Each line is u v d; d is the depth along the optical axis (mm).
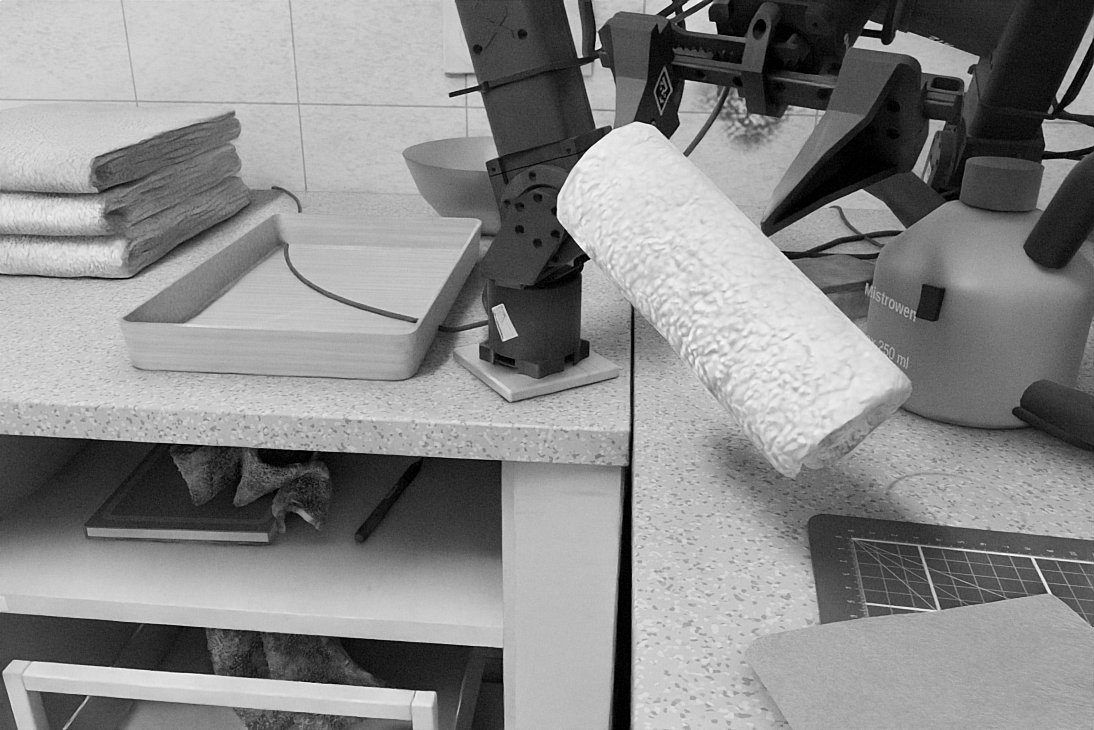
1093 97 1018
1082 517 461
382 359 597
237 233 938
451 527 763
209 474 765
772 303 341
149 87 1102
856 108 373
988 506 470
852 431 349
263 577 697
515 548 598
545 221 541
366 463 860
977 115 713
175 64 1088
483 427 551
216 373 614
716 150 1076
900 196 624
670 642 372
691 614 389
